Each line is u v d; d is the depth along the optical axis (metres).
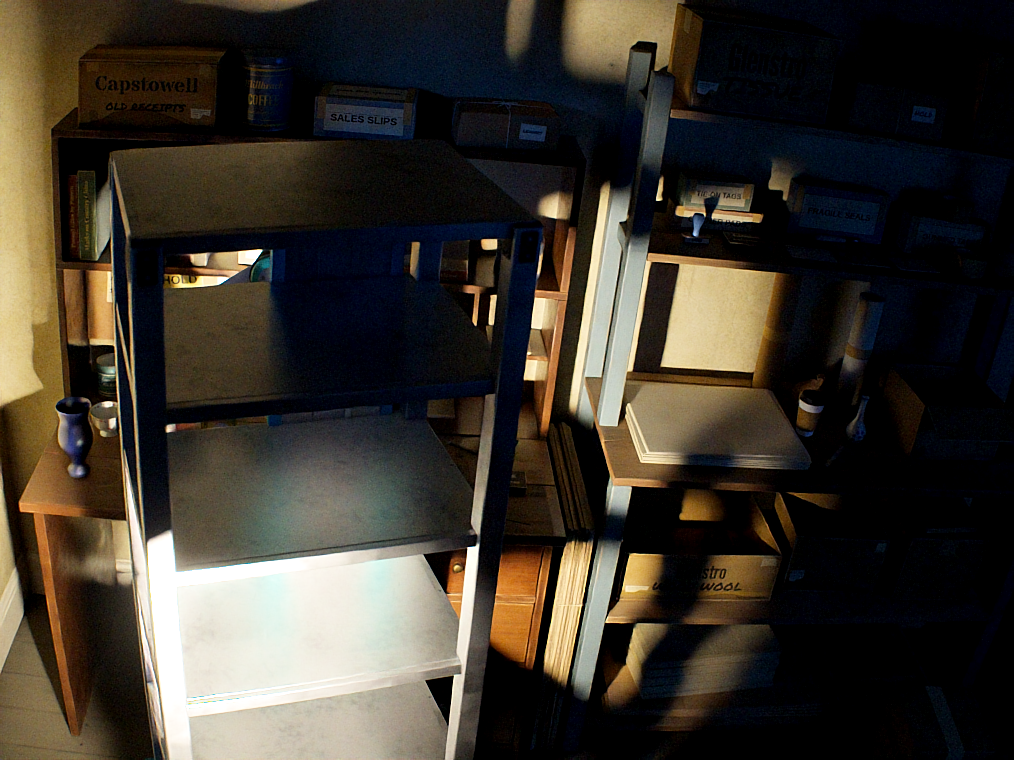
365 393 1.494
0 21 2.389
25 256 2.670
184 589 1.874
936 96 2.390
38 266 2.686
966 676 2.878
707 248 2.556
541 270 2.723
